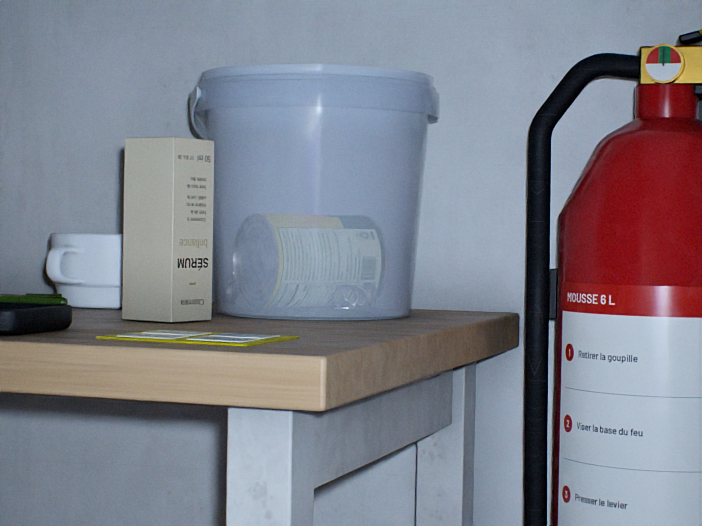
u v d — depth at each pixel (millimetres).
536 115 1149
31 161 1408
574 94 1139
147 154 1035
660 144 1071
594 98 1235
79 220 1392
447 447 1203
